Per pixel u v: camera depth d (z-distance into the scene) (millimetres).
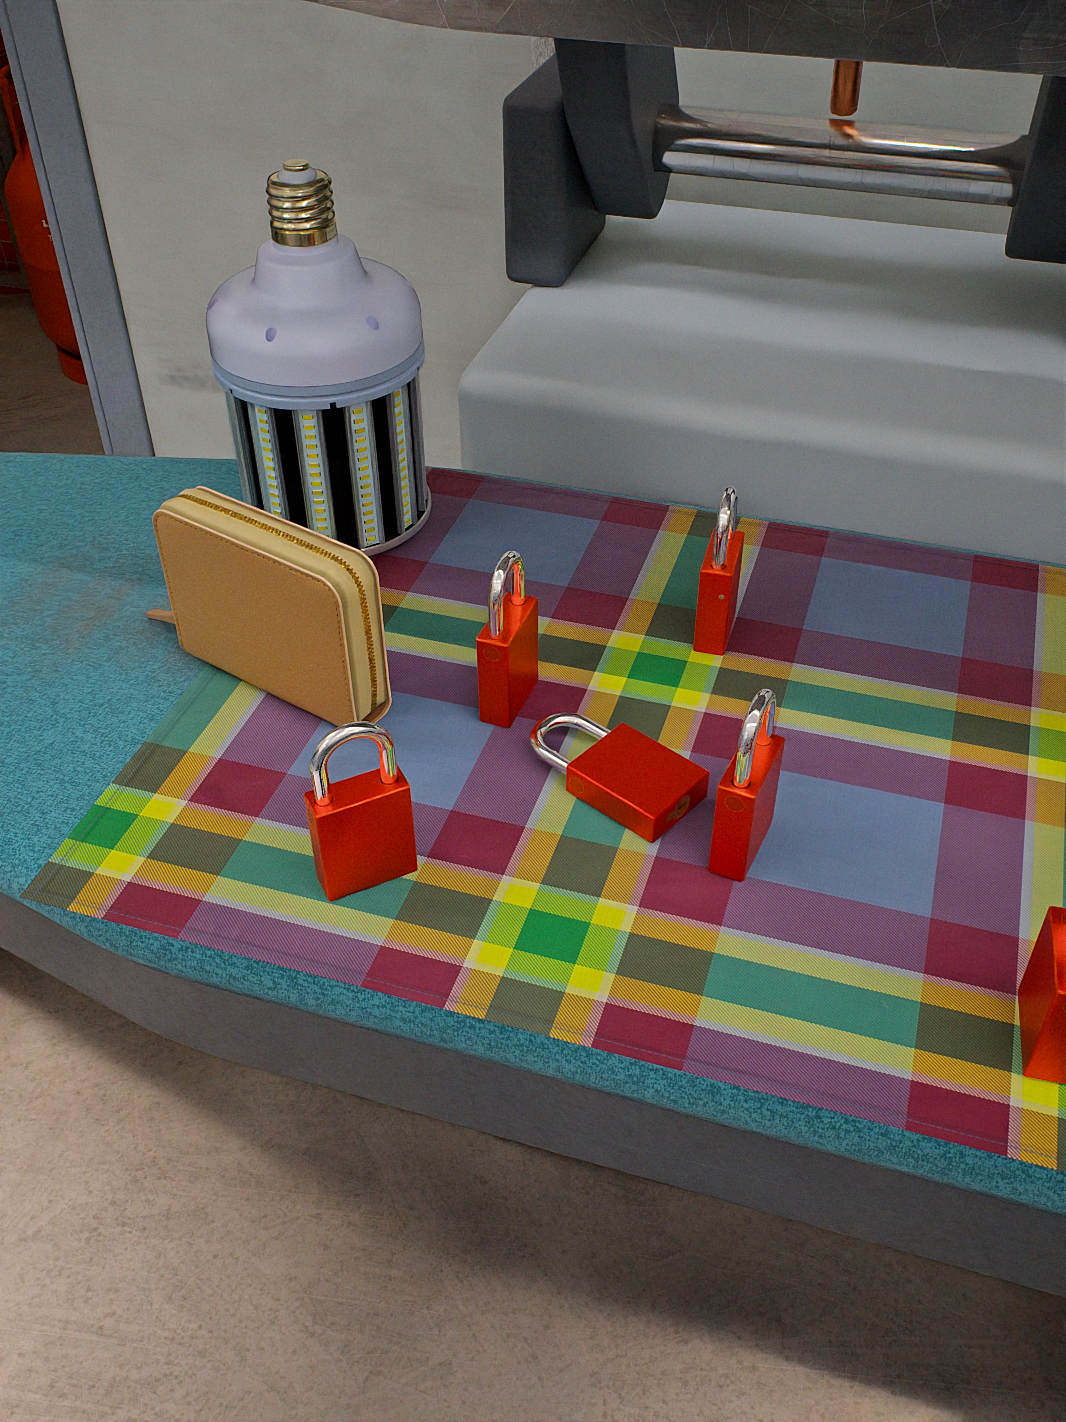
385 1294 614
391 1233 637
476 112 1109
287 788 573
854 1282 617
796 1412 573
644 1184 655
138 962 545
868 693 618
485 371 835
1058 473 751
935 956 500
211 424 1403
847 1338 597
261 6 1109
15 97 3014
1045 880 529
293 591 558
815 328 876
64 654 650
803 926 512
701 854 541
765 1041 472
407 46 1093
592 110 814
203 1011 569
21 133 3031
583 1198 650
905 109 1007
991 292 917
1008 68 584
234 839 550
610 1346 595
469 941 508
